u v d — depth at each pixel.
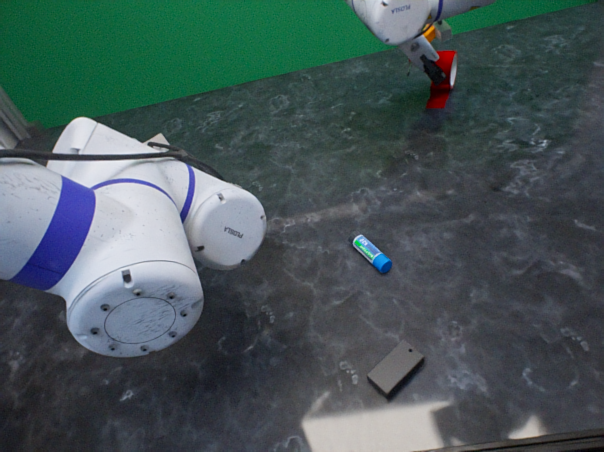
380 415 0.572
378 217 0.824
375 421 0.568
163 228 0.350
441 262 0.721
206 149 1.125
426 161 0.907
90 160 0.352
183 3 1.178
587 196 0.752
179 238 0.360
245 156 1.064
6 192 0.271
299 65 1.318
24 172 0.286
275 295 0.747
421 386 0.587
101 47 1.250
